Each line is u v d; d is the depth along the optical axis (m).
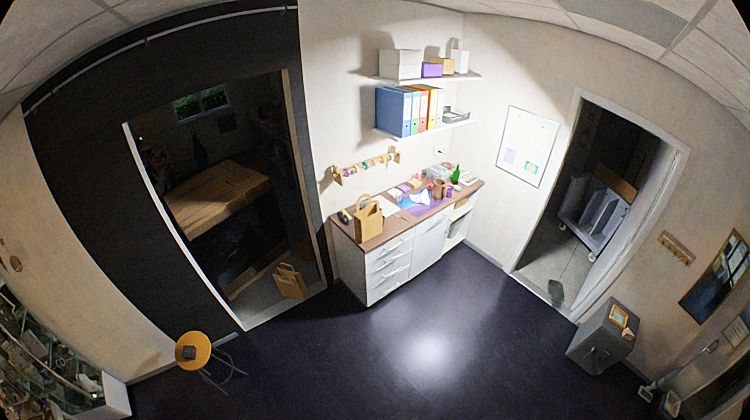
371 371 1.860
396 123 1.663
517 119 1.854
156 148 3.569
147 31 0.640
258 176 2.264
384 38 1.474
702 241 0.713
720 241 0.540
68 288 0.775
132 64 0.680
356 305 2.377
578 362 1.616
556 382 1.565
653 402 0.927
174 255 1.324
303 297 2.397
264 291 2.472
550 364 1.719
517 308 2.249
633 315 1.353
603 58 1.028
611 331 1.311
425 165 2.505
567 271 2.549
